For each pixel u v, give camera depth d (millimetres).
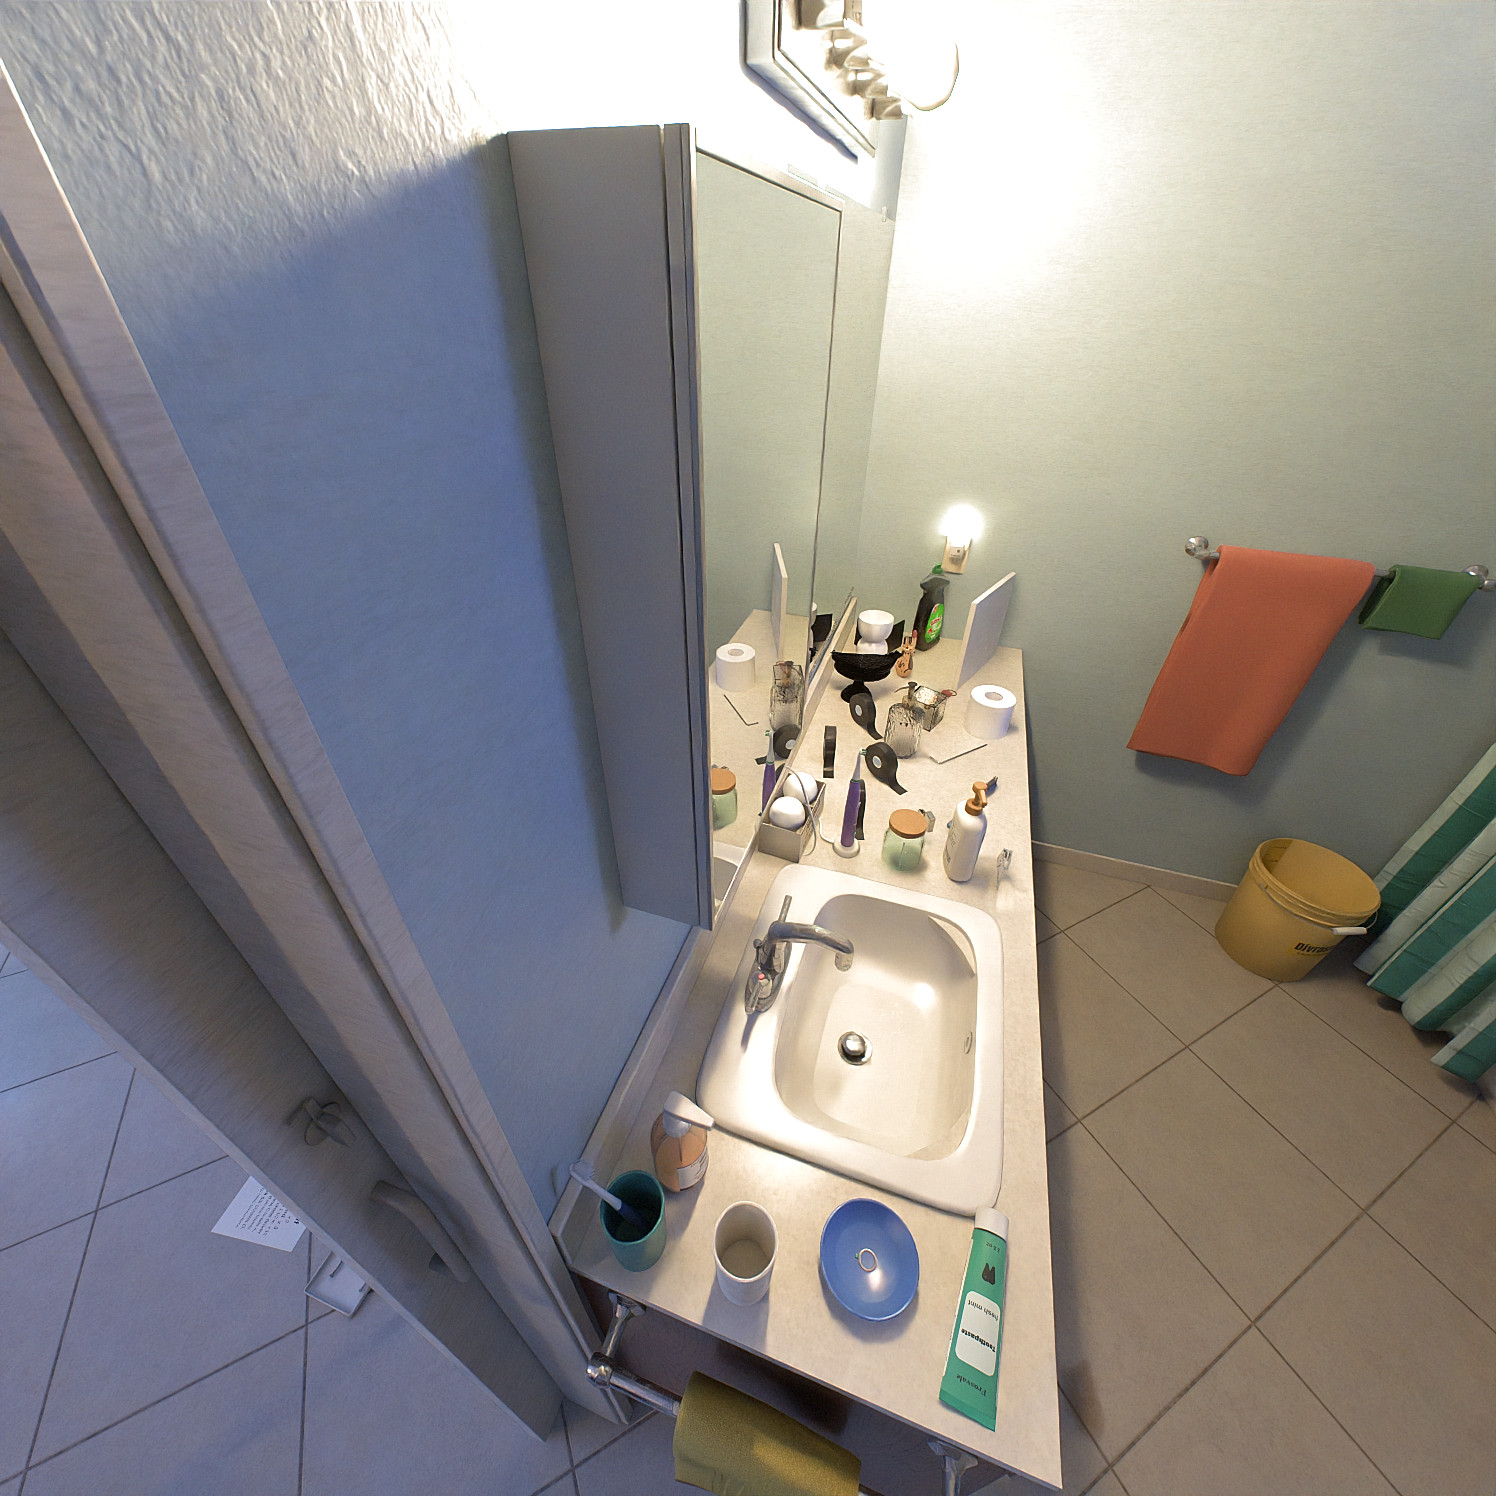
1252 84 1265
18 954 338
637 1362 1032
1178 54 1274
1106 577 1844
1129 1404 1267
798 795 1307
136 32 205
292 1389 1268
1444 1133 1682
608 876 683
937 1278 749
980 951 1102
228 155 235
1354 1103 1741
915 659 1975
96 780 335
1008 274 1542
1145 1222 1513
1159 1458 1209
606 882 681
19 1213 1498
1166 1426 1243
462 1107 478
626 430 427
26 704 303
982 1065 941
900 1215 799
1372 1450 1221
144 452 217
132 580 235
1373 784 1928
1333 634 1655
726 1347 783
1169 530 1730
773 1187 821
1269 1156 1632
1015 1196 817
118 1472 1178
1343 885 1998
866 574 2064
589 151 348
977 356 1651
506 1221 612
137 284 217
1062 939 2164
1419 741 1823
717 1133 872
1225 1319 1373
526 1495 1162
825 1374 682
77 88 195
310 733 297
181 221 225
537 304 401
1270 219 1358
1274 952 1986
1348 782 1948
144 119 211
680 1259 760
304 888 336
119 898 356
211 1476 1175
